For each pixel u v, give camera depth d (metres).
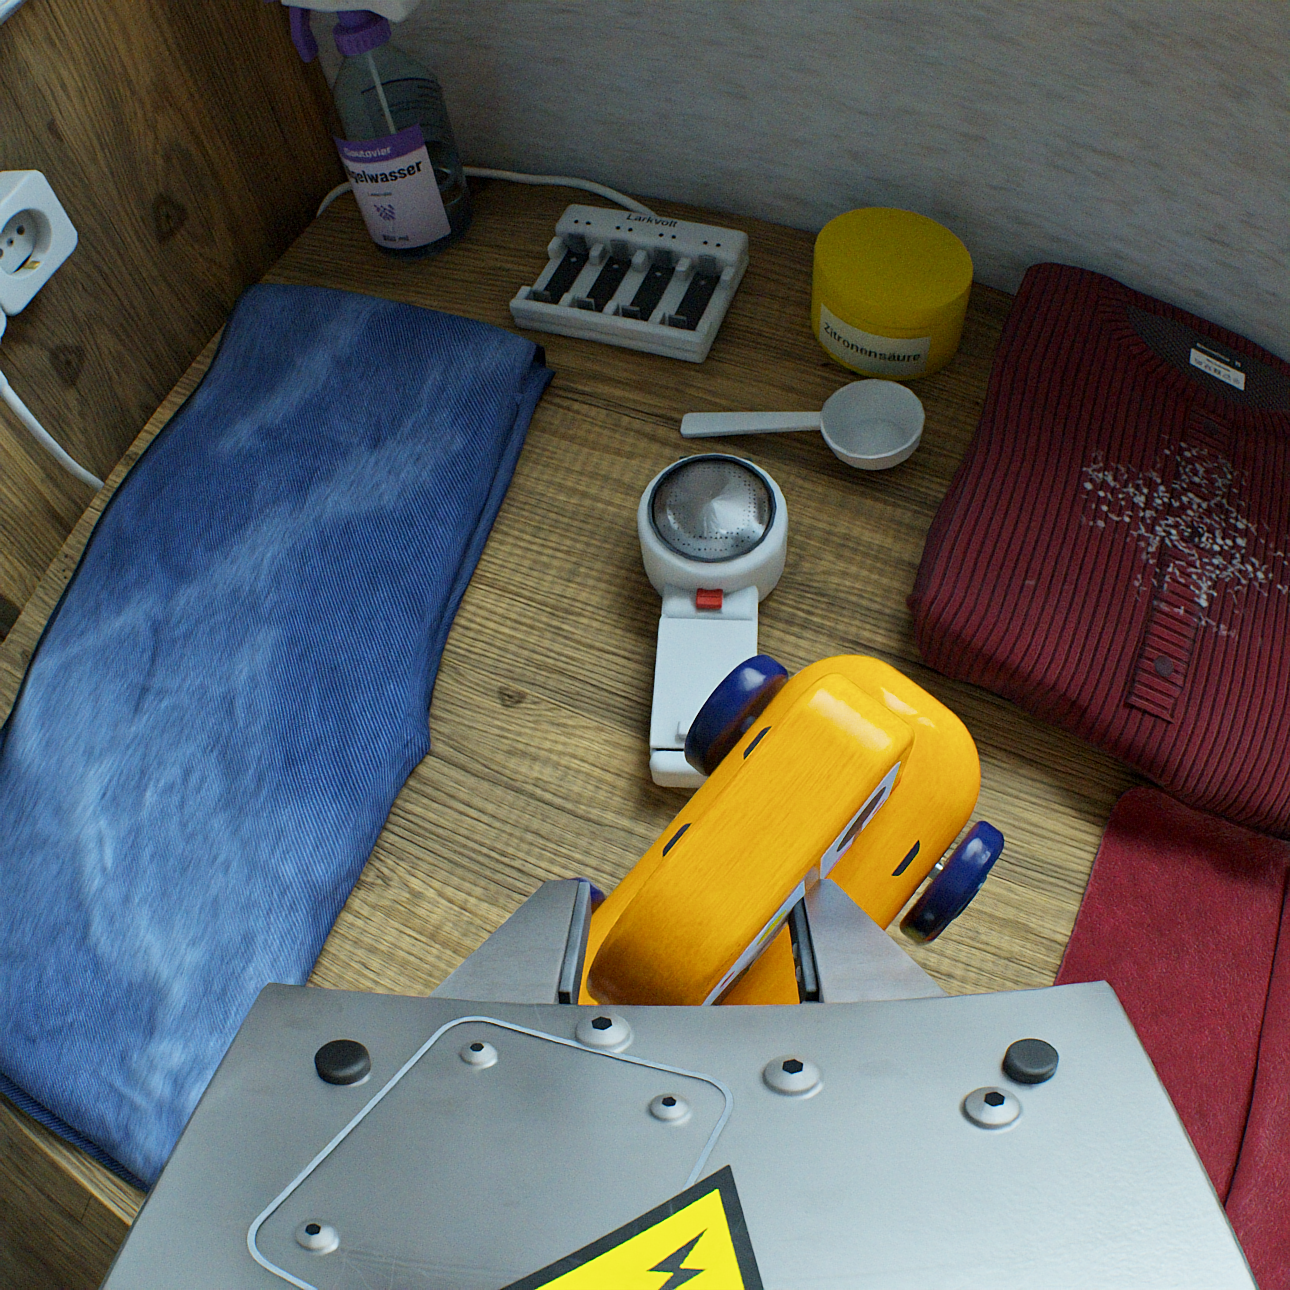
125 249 0.529
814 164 0.547
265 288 0.570
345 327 0.540
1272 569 0.402
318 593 0.482
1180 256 0.468
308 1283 0.066
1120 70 0.385
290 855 0.421
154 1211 0.071
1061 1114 0.083
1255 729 0.373
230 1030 0.391
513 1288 0.067
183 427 0.551
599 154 0.612
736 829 0.146
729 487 0.448
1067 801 0.420
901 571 0.479
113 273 0.528
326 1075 0.091
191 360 0.633
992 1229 0.070
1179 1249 0.063
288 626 0.476
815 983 0.143
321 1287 0.066
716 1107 0.089
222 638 0.477
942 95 0.459
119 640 0.483
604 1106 0.090
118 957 0.410
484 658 0.480
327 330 0.542
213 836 0.433
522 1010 0.105
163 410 0.582
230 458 0.529
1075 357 0.466
